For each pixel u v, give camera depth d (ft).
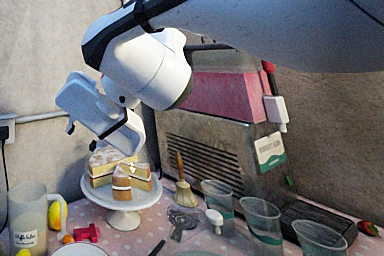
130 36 0.903
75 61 3.279
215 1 0.593
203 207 2.504
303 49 0.489
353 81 2.377
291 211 2.197
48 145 2.830
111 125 1.496
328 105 2.523
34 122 2.819
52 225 2.238
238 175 2.334
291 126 2.785
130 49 1.050
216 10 0.594
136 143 1.461
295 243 1.990
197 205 2.540
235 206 2.341
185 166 2.862
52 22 3.260
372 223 2.164
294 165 2.739
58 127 2.941
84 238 2.148
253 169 2.225
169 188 2.882
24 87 2.865
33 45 3.050
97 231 2.184
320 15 0.437
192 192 2.778
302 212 2.167
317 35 0.454
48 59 3.099
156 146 3.572
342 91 2.439
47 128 2.874
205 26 0.637
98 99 1.492
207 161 2.622
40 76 2.993
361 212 2.278
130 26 0.864
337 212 2.329
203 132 2.685
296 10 0.465
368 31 0.398
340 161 2.420
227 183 2.419
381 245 1.927
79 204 2.655
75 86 1.512
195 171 2.742
